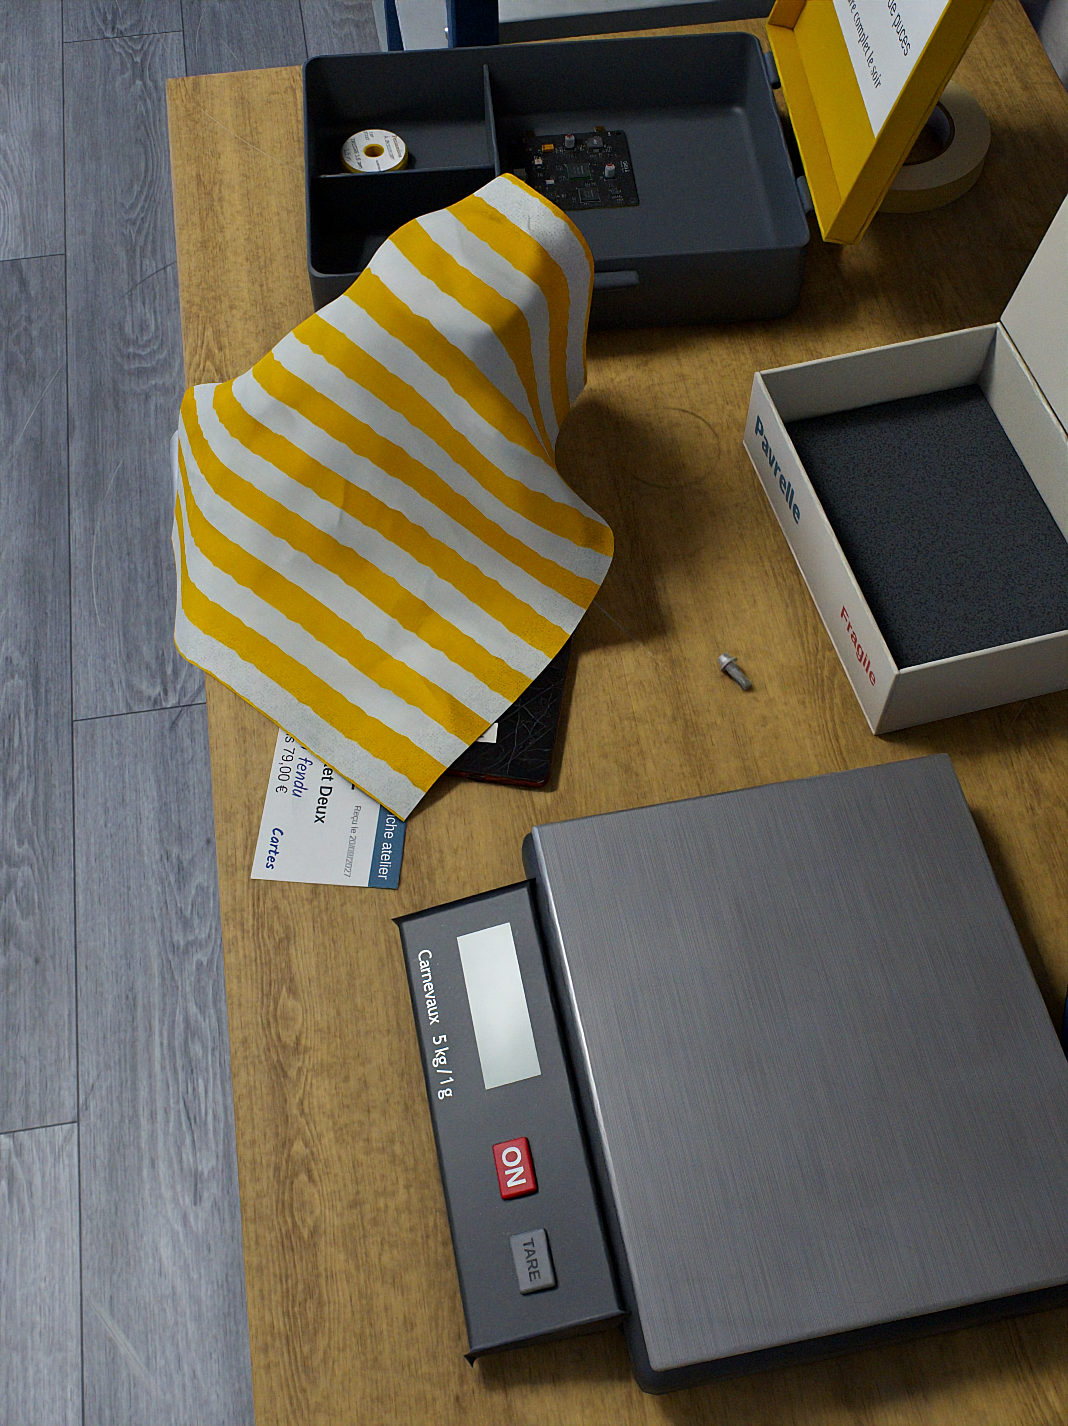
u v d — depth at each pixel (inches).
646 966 28.68
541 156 42.36
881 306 39.81
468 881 31.54
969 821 30.23
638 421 37.81
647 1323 25.51
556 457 37.23
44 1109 65.14
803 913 29.23
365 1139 28.86
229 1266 61.92
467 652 33.88
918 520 35.49
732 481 36.86
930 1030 28.07
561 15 48.43
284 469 34.03
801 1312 25.59
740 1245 26.14
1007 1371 26.83
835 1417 26.45
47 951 68.75
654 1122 27.20
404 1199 28.30
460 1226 27.24
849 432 36.82
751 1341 25.36
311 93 41.64
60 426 84.27
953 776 30.74
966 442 36.67
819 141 39.26
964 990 28.46
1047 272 34.34
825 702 33.74
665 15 49.00
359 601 34.55
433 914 30.13
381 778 32.47
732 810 30.34
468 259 31.19
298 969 30.57
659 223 41.12
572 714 33.57
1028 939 30.92
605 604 35.04
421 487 33.18
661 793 32.59
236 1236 62.51
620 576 35.44
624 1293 26.24
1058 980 30.48
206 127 43.27
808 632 34.67
